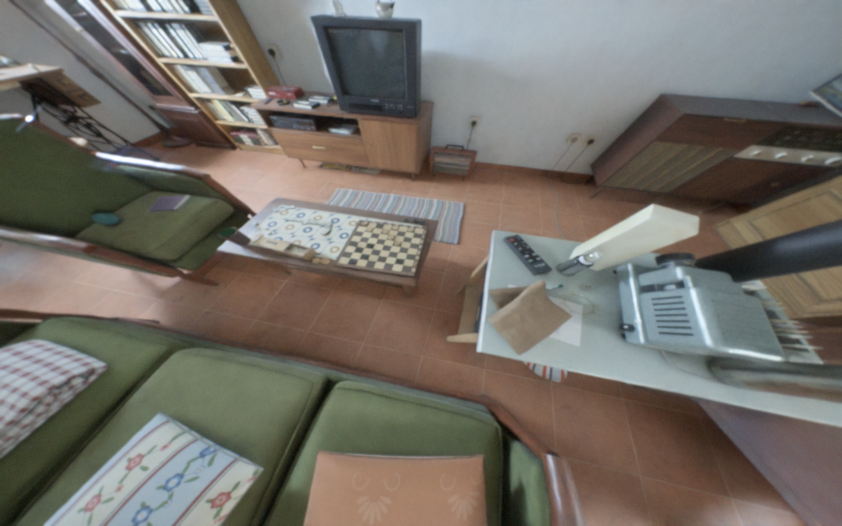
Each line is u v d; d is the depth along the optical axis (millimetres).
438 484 438
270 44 1425
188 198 1111
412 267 843
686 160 1315
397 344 1075
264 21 1333
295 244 857
